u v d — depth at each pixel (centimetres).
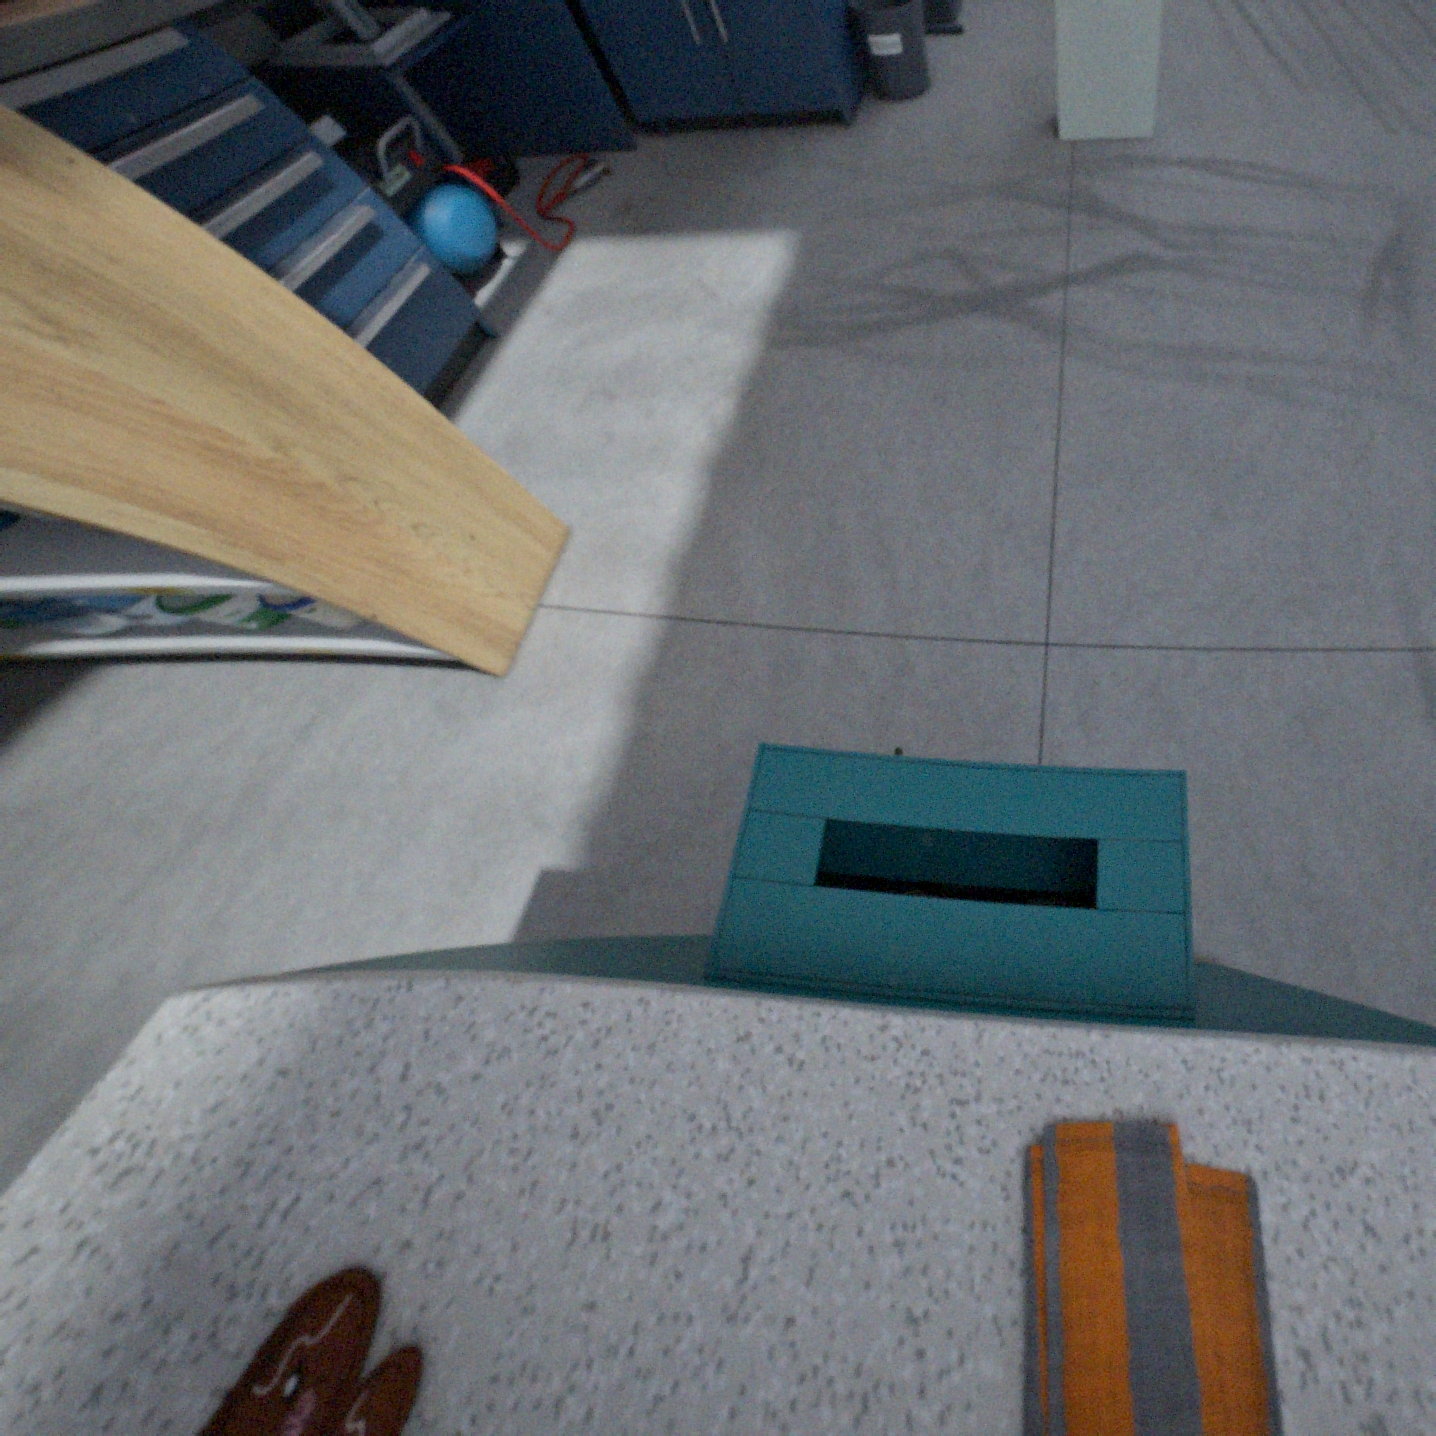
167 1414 27.4
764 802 43.4
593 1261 27.7
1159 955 37.9
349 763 124.0
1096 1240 26.9
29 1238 30.1
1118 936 38.5
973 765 44.6
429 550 116.3
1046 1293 25.9
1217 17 284.9
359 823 118.1
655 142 246.5
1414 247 196.7
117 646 125.3
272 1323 28.0
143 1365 28.0
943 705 128.3
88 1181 30.7
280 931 110.1
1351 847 111.0
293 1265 28.6
